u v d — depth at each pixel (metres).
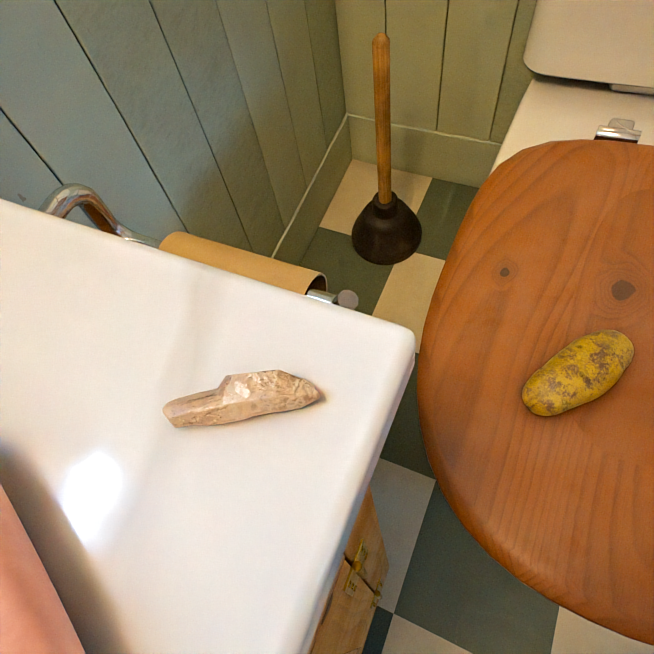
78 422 0.171
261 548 0.149
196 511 0.155
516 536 0.466
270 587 0.145
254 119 0.820
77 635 0.146
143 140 0.621
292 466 0.158
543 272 0.563
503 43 0.904
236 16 0.713
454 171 1.160
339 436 0.160
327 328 0.175
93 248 0.199
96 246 0.199
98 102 0.552
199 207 0.756
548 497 0.475
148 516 0.156
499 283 0.564
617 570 0.449
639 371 0.511
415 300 1.080
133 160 0.616
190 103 0.676
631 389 0.505
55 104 0.510
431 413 0.519
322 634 0.338
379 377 0.166
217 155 0.760
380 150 0.929
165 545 0.153
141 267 0.193
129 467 0.163
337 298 0.319
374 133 1.156
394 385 0.166
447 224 1.146
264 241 0.971
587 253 0.566
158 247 0.359
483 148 1.082
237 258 0.348
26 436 0.171
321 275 0.352
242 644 0.141
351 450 0.158
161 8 0.595
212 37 0.681
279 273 0.339
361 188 1.212
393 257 1.102
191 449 0.163
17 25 0.463
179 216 0.723
